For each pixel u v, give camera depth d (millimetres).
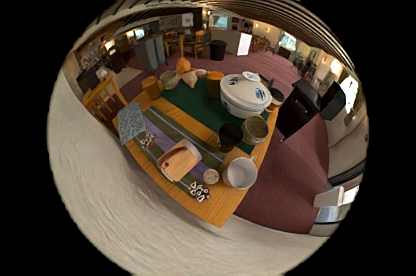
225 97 333
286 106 860
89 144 122
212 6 1726
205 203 257
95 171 95
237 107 322
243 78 310
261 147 350
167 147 336
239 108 321
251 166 253
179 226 168
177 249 79
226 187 283
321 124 1464
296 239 235
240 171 303
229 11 2396
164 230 118
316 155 1074
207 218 232
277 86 1887
